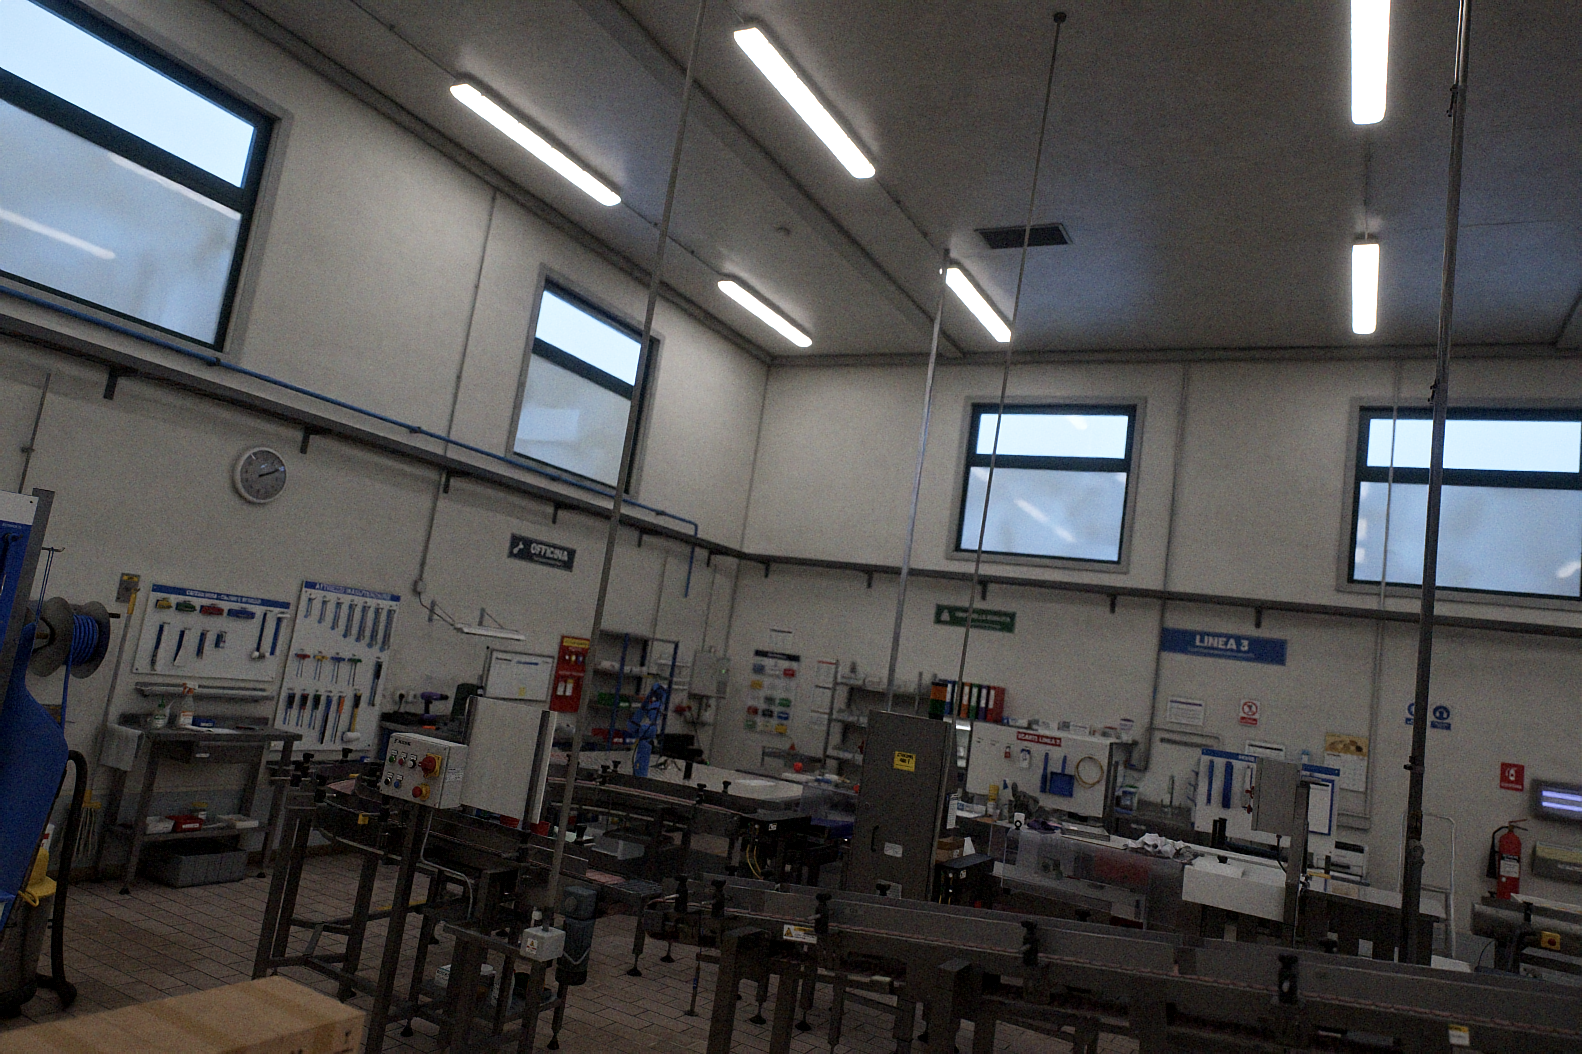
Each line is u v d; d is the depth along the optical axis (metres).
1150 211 6.976
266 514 6.451
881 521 10.616
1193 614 9.060
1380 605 8.390
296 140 6.470
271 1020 2.126
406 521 7.390
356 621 7.050
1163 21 5.058
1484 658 8.021
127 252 5.722
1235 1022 2.602
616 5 5.537
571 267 8.715
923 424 7.857
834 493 10.929
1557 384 8.130
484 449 7.993
